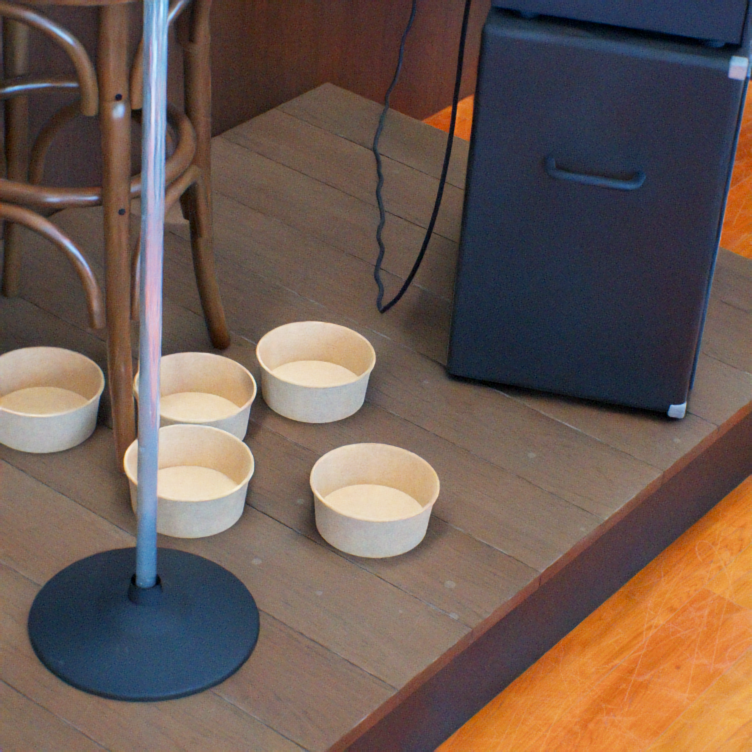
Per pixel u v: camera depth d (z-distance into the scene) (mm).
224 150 3266
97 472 2559
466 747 2475
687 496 2805
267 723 2220
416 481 2541
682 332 2662
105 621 2298
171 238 3033
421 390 2759
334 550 2469
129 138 2371
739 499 2921
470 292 2695
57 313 2846
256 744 2193
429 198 3189
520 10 2513
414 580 2434
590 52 2495
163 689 2238
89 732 2190
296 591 2402
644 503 2693
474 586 2434
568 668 2603
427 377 2785
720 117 2504
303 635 2343
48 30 2279
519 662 2566
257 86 3365
